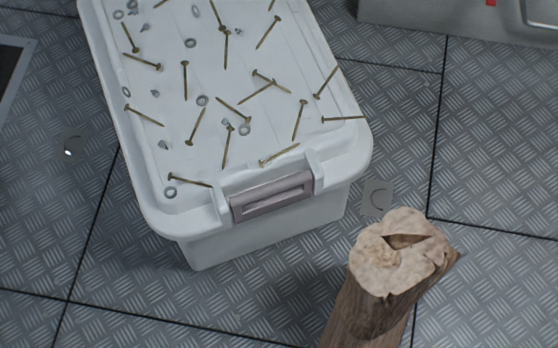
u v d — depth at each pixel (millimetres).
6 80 1517
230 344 1260
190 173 1033
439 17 1492
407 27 1543
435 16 1492
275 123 1066
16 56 1544
